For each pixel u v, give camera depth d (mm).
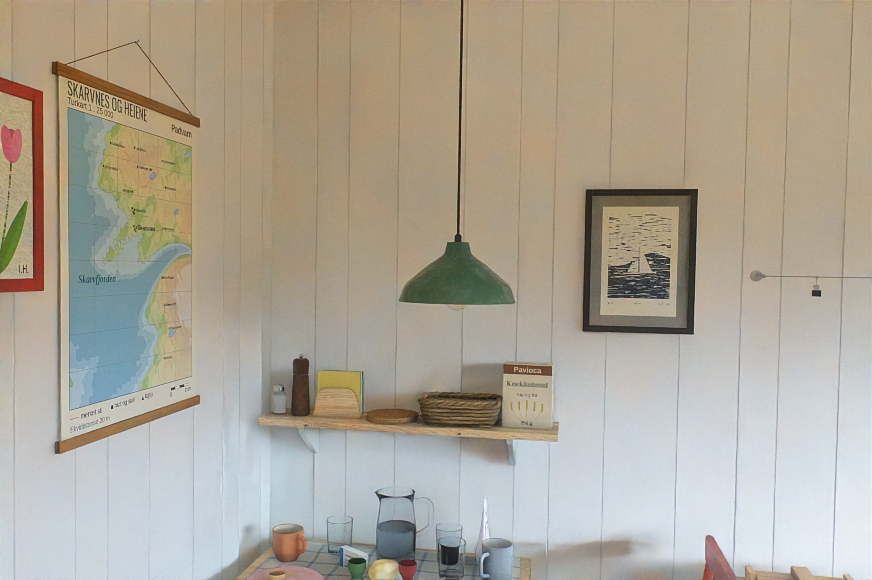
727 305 2099
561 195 2173
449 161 2230
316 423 2150
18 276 1256
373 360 2294
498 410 2102
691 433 2128
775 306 2076
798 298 2064
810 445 2071
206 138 1916
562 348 2187
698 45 2091
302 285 2328
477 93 2208
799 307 2065
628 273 2129
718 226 2097
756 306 2085
